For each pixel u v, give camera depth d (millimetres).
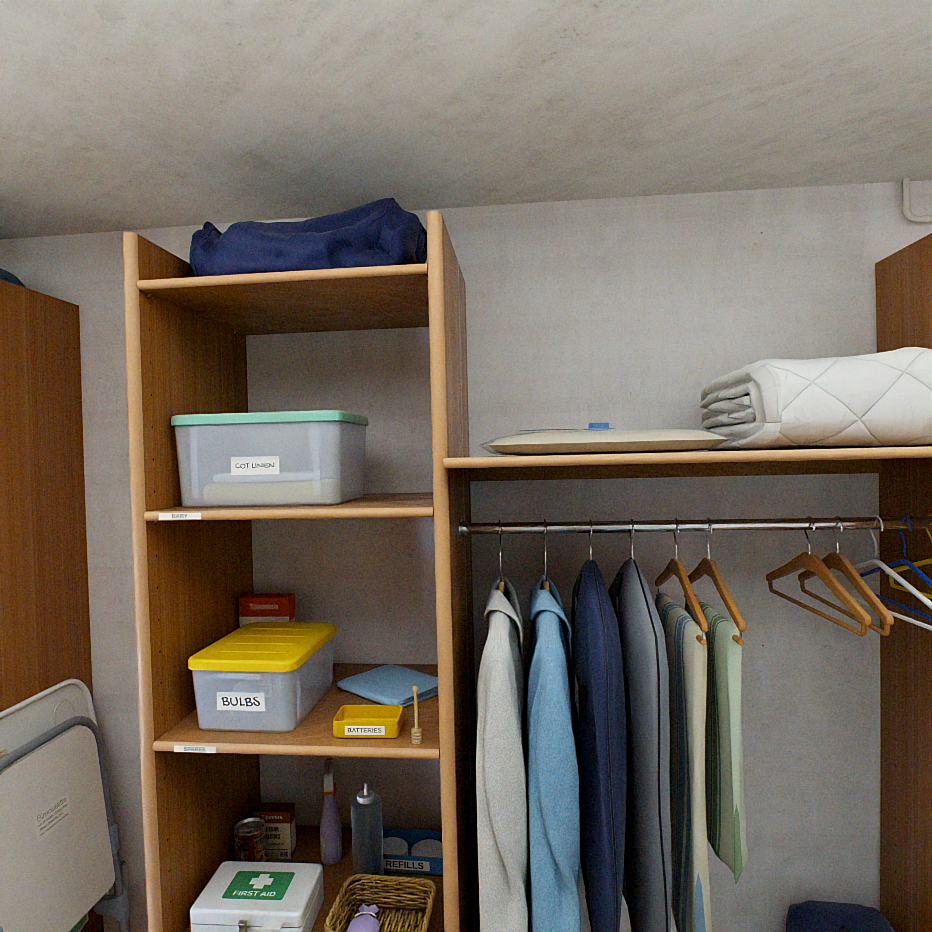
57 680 1657
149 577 1247
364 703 1422
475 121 1232
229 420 1282
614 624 1183
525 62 1047
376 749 1198
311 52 1007
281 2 892
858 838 1589
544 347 1646
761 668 1605
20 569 1544
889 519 1276
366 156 1365
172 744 1239
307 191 1536
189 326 1421
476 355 1664
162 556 1294
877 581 1573
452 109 1186
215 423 1285
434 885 1365
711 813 1268
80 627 1750
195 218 1687
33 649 1578
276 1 890
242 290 1260
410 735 1252
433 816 1700
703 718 1181
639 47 1013
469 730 1487
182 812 1342
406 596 1695
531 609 1339
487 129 1263
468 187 1538
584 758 1208
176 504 1352
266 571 1734
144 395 1245
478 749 1162
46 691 1594
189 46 982
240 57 1014
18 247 1791
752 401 1158
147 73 1047
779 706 1603
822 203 1569
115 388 1769
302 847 1624
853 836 1590
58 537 1675
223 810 1522
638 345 1621
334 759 1725
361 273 1181
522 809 1148
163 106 1148
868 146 1363
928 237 1339
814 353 1578
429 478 1683
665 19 947
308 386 1712
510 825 1143
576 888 1135
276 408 1722
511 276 1651
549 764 1122
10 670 1505
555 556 1653
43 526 1623
